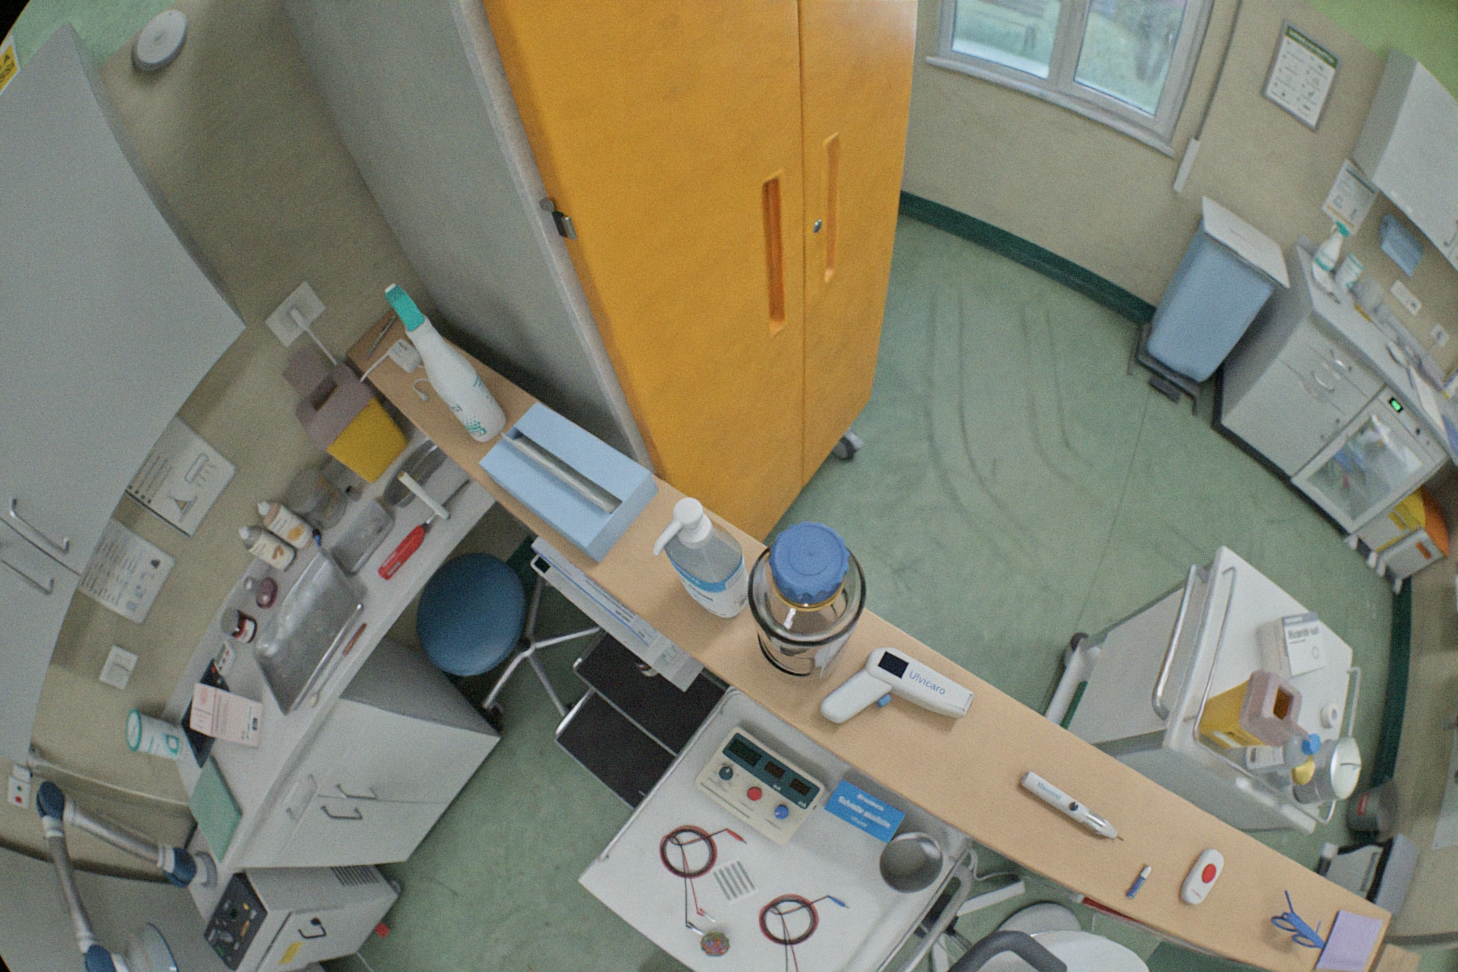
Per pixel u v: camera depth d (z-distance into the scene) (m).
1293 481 1.710
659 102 0.490
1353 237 1.095
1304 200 1.206
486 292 0.787
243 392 0.755
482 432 0.754
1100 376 2.149
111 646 0.561
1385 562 1.456
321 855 0.921
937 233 2.684
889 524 1.885
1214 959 0.642
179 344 0.427
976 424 2.061
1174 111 1.433
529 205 0.488
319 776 0.859
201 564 0.780
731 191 0.684
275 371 0.806
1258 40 0.852
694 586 0.547
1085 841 0.457
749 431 1.169
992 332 2.299
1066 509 1.855
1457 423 0.860
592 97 0.421
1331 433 1.377
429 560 0.933
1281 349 1.415
